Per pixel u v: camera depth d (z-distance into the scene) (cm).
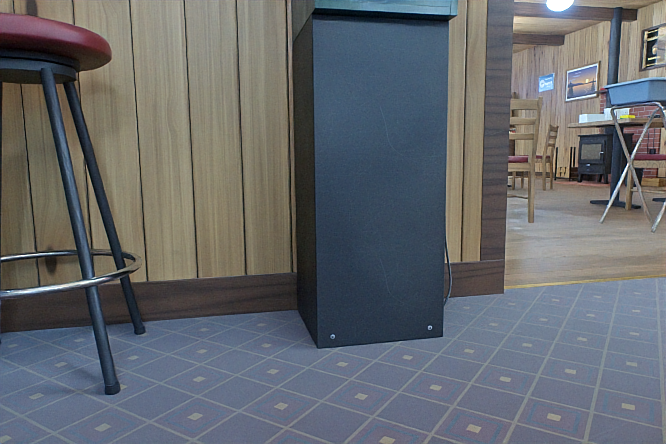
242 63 143.0
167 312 146.7
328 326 123.1
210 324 142.6
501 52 159.8
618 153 440.9
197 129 142.6
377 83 117.9
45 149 134.6
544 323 140.4
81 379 107.9
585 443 82.0
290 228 152.4
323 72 114.8
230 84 143.0
